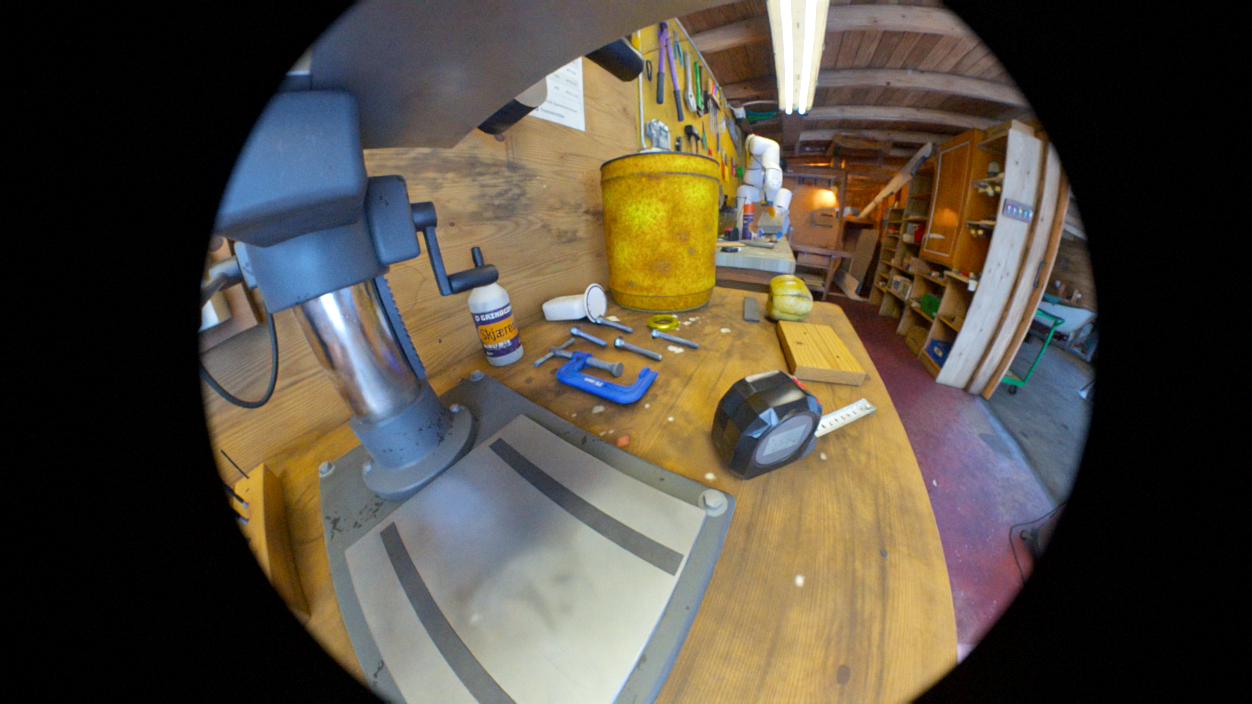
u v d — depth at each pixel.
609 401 0.263
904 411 1.196
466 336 0.361
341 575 0.062
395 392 0.128
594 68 0.419
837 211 2.922
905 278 2.245
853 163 2.669
